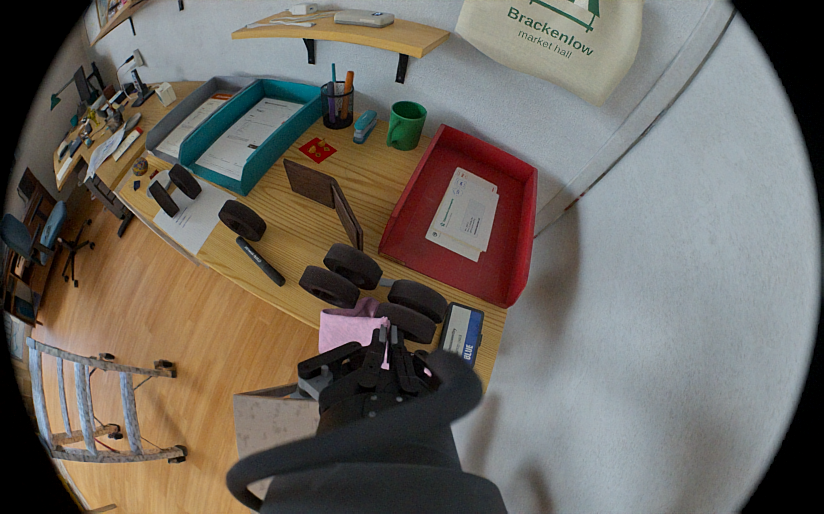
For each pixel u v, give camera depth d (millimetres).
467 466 532
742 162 93
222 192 424
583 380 344
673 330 202
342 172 492
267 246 401
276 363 931
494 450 474
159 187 310
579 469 237
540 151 524
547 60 282
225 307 969
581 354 381
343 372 178
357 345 187
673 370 177
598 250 442
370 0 322
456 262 450
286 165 385
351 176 491
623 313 316
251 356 916
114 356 652
